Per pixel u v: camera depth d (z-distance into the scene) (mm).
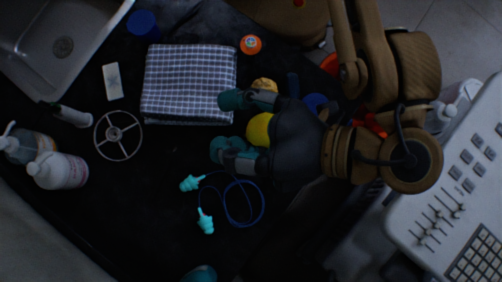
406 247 810
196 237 892
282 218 1747
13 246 593
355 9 483
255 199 899
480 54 1814
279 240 1740
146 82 858
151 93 854
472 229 811
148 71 860
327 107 604
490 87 839
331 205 1753
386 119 473
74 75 915
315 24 1551
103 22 1105
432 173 448
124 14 928
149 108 836
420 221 812
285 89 919
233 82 868
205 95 851
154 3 935
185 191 881
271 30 1553
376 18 472
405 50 459
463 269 802
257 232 893
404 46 461
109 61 923
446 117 759
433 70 459
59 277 622
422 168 450
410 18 1824
